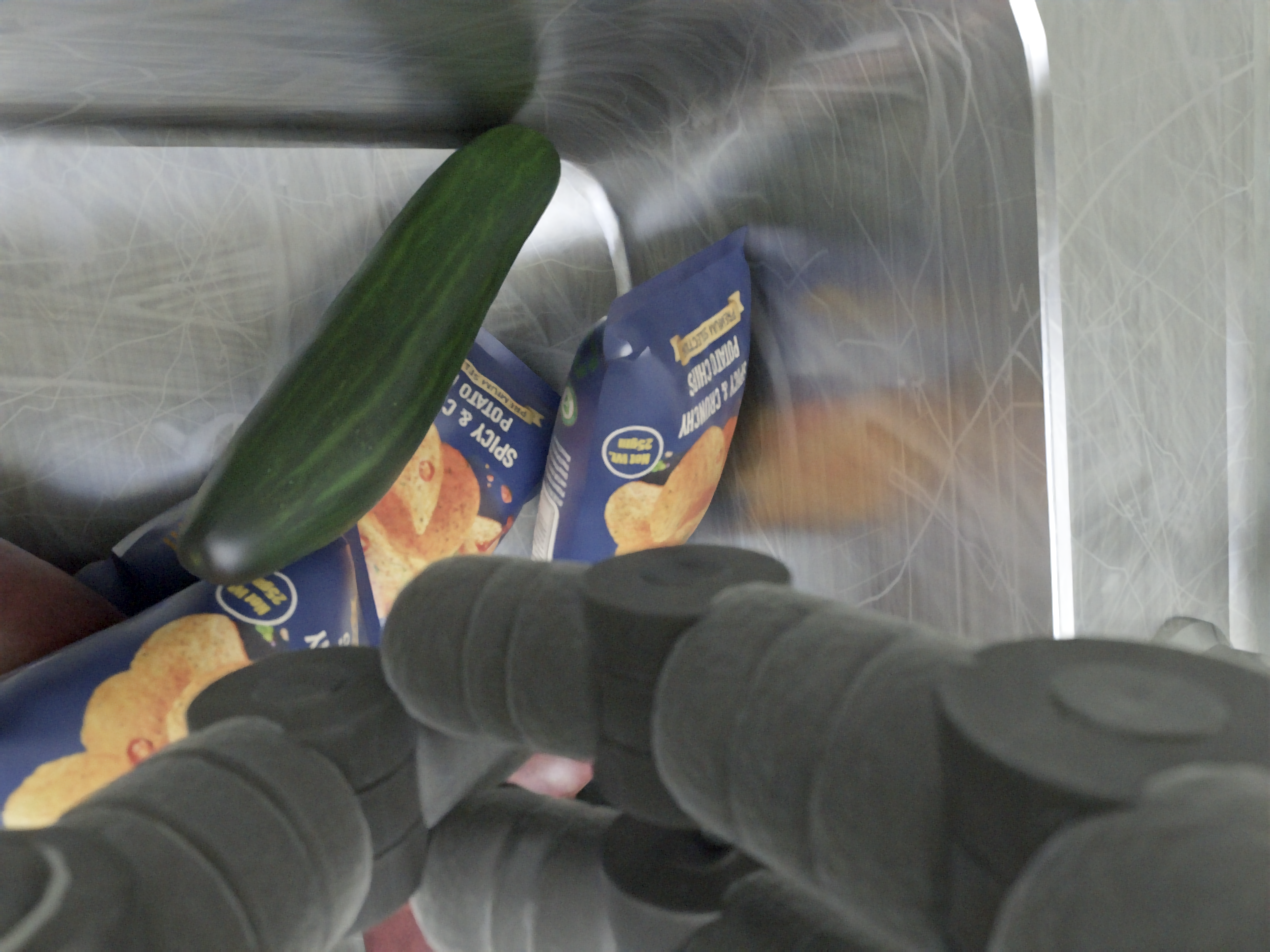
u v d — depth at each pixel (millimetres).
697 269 262
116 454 265
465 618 90
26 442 253
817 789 62
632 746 82
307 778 85
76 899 62
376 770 93
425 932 101
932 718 59
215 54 223
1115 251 226
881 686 63
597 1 226
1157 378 240
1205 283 249
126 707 166
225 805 78
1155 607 248
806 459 291
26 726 154
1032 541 230
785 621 73
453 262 246
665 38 254
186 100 249
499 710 88
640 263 344
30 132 248
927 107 231
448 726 94
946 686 58
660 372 233
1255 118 262
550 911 93
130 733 164
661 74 274
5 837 66
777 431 299
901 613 270
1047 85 208
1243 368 260
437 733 102
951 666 61
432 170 308
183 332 272
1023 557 233
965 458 242
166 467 272
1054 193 212
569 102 296
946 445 246
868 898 60
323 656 107
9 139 246
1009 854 50
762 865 90
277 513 187
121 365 264
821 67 247
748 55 255
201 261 273
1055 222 213
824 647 68
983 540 242
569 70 270
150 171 264
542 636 86
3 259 248
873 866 59
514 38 241
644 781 82
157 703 170
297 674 101
